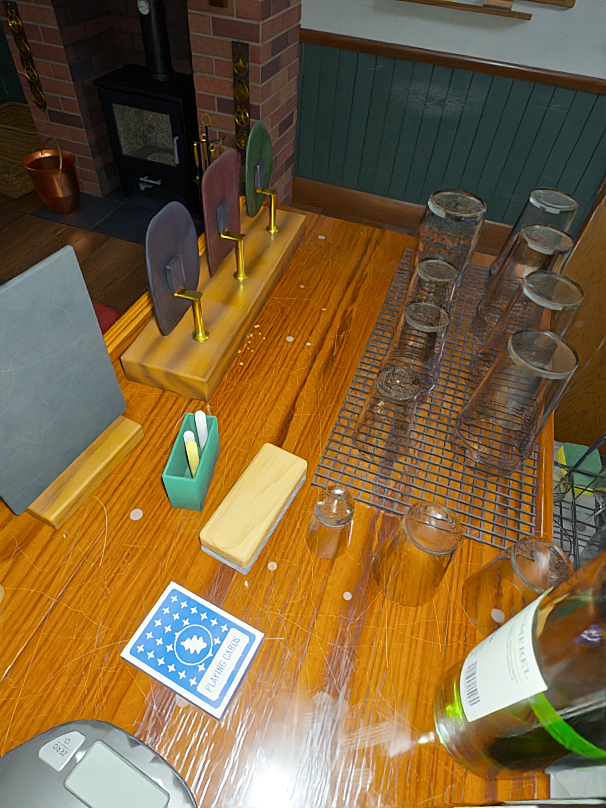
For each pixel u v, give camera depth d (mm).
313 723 369
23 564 433
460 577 451
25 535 451
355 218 2941
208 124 2200
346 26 2307
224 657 377
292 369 616
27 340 372
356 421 561
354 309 704
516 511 501
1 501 472
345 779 348
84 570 433
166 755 350
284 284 733
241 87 2186
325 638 409
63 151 2685
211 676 368
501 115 2351
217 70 2175
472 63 2228
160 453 520
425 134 2522
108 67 2654
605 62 2085
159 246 484
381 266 782
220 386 589
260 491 456
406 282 748
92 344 439
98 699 370
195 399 573
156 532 461
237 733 362
